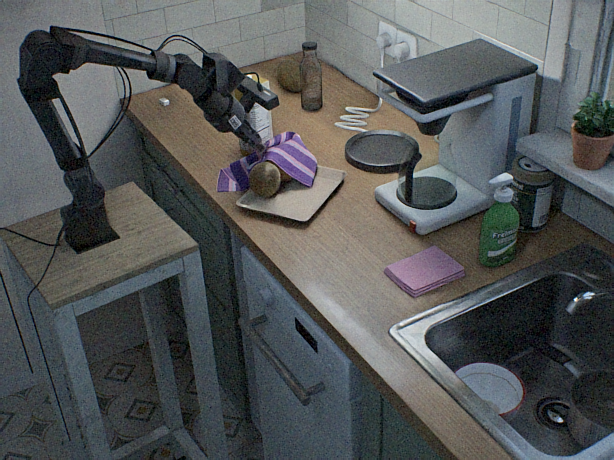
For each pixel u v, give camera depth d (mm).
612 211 1619
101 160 2376
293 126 2115
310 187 1857
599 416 1482
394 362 1384
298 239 1694
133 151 2415
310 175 1863
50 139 1509
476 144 1696
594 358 1572
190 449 2218
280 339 1783
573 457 1201
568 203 1722
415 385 1337
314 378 1674
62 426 2030
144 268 1597
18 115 2185
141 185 2486
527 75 1601
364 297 1530
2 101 2145
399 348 1411
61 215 1634
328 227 1726
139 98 2294
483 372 1515
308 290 1554
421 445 1392
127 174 2443
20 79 1467
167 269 1635
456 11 1843
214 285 2195
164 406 2228
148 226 1708
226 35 2377
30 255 1639
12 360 2559
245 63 2455
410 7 1991
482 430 1254
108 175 2412
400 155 1935
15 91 2149
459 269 1563
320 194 1835
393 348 1412
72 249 1650
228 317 2146
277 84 2334
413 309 1495
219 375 2431
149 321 2038
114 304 2654
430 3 1917
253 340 1755
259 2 2379
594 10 1490
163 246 1646
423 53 2005
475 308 1495
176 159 1997
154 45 2278
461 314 1482
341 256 1639
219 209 1826
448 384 1331
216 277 2154
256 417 2329
